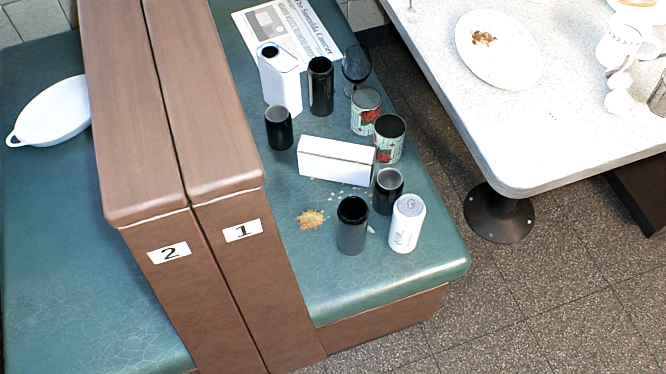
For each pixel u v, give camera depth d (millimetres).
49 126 1413
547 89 1092
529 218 1769
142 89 701
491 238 1737
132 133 663
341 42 1573
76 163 1356
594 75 1112
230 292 893
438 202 1292
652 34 1178
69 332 1128
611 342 1563
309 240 1239
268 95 1412
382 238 1240
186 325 931
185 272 770
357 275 1193
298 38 1573
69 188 1317
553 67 1124
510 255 1714
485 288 1657
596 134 1031
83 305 1159
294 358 1334
